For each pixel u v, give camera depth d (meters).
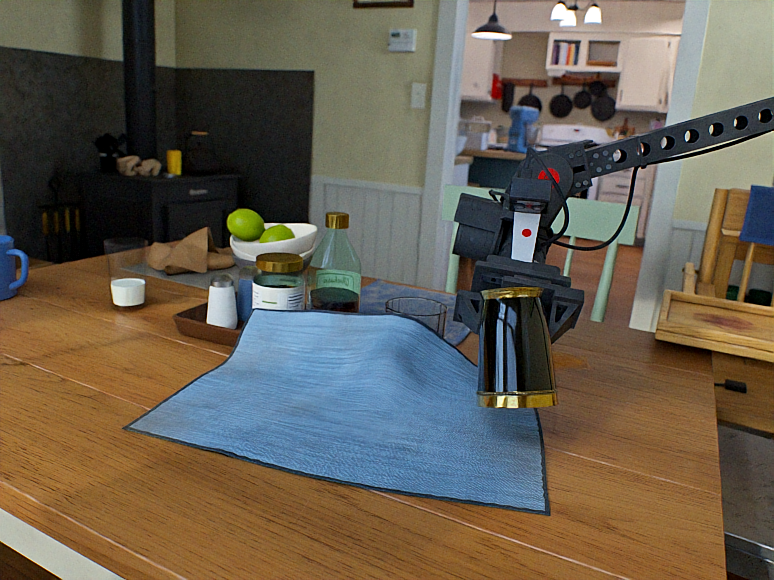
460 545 0.478
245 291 0.927
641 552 0.481
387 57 2.919
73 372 0.735
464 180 3.551
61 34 2.854
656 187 2.494
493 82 6.854
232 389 0.718
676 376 0.854
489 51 6.750
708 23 2.290
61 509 0.484
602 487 0.570
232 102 3.352
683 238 2.502
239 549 0.456
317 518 0.500
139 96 2.865
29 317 0.908
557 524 0.512
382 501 0.528
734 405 1.165
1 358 0.758
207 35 3.370
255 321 0.832
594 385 0.805
